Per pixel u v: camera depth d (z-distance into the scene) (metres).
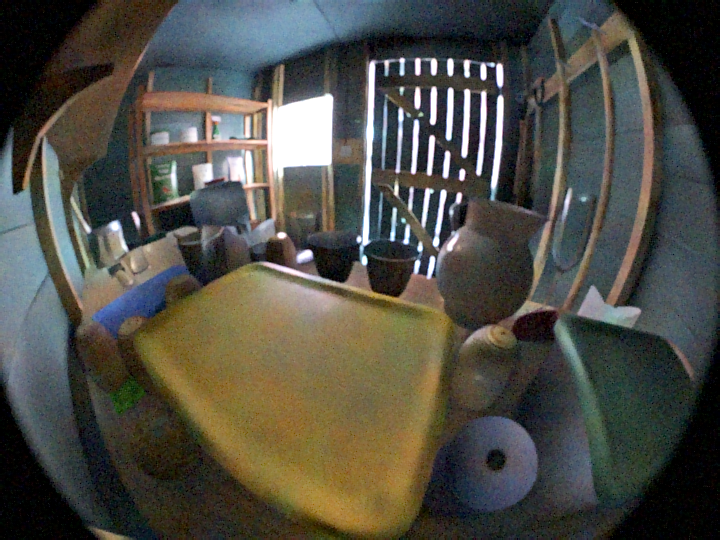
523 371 0.184
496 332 0.148
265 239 0.423
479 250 0.212
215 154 1.442
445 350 0.119
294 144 4.549
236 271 0.204
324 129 4.101
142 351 0.093
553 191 0.607
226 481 0.089
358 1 0.540
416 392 0.096
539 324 0.241
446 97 1.056
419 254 0.294
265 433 0.072
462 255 0.226
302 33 0.854
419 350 0.123
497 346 0.137
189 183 1.311
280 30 0.767
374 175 1.497
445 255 0.254
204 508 0.061
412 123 1.237
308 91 1.409
